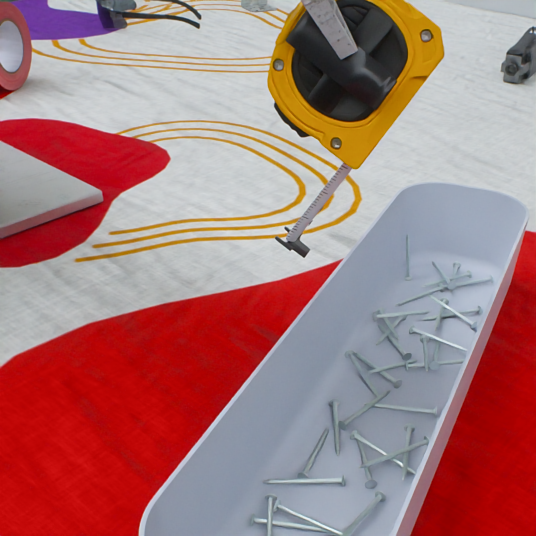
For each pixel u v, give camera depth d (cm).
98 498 40.8
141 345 52.4
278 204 71.5
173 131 86.7
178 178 75.9
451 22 134.9
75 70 105.4
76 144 82.7
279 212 70.1
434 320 55.2
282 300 57.6
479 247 60.8
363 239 51.5
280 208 70.8
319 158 81.1
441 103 97.4
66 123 88.0
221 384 49.1
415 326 54.5
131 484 41.7
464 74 108.4
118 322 54.6
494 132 89.0
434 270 61.2
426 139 86.6
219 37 122.3
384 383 49.0
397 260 60.2
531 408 47.8
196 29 126.2
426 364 49.2
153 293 58.0
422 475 34.0
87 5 139.1
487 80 106.2
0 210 66.2
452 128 89.8
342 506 40.3
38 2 140.1
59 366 50.2
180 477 33.3
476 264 61.4
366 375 48.5
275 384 41.4
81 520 39.5
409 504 32.1
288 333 42.0
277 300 57.6
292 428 44.5
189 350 52.0
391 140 86.0
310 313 44.6
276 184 75.3
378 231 54.3
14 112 90.7
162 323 54.7
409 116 92.9
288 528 39.0
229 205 71.0
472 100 98.7
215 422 35.8
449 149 84.2
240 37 122.6
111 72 105.0
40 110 91.5
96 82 101.1
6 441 44.2
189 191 73.4
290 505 40.3
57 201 68.0
